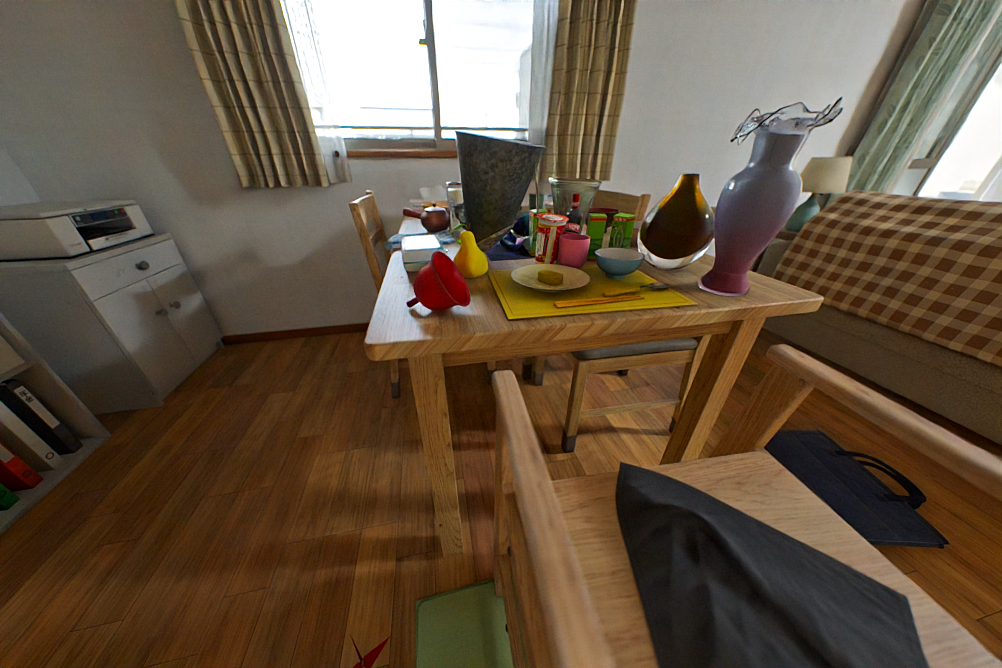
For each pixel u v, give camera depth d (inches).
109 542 34.87
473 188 25.84
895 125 73.08
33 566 32.82
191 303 62.05
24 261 42.52
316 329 74.37
